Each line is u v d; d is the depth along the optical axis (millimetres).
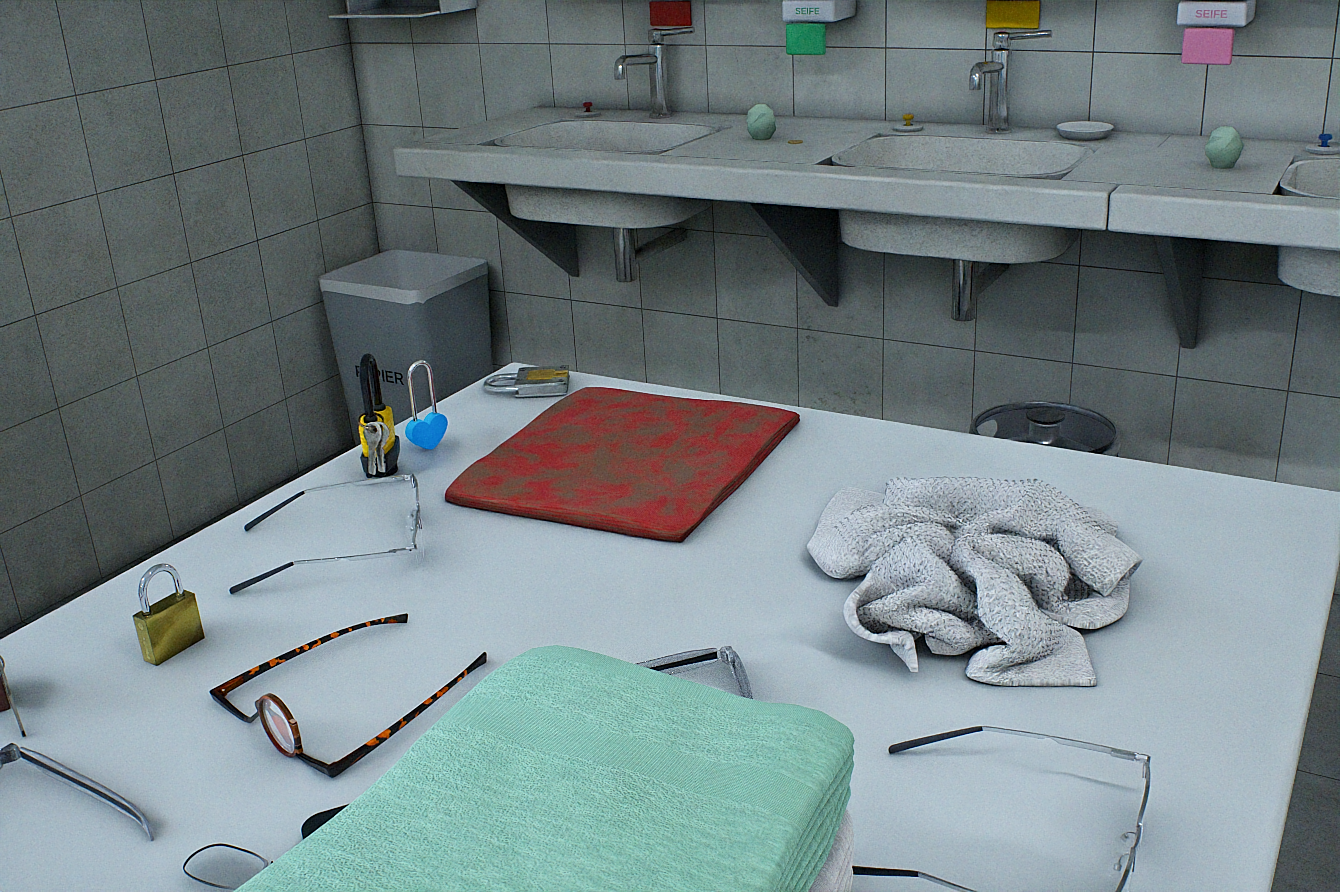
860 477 1059
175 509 2947
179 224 2834
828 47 2582
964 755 720
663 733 520
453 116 3115
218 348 2984
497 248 3197
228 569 968
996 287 2592
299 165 3111
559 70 2917
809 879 494
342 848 464
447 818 475
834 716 760
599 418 1168
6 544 2585
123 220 2707
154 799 719
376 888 442
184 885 654
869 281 2727
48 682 836
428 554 974
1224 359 2417
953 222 2142
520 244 3157
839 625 852
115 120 2651
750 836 462
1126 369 2520
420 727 771
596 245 3045
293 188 3106
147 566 979
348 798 713
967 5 2415
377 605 908
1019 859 641
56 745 771
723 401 1193
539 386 1258
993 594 781
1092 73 2348
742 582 911
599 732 522
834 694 781
